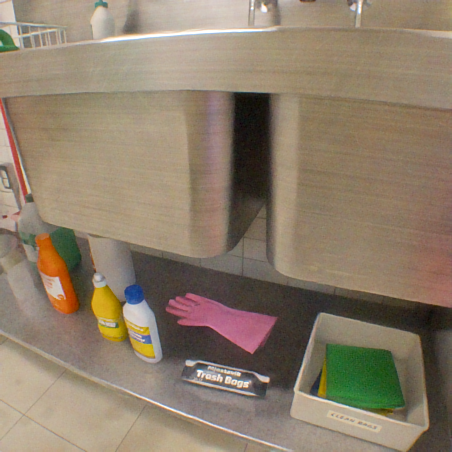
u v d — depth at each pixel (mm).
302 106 283
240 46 237
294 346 768
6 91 348
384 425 499
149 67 272
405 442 498
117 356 736
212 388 662
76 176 434
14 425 750
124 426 774
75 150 410
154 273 1049
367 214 310
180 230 410
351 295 965
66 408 810
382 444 525
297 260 368
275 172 337
